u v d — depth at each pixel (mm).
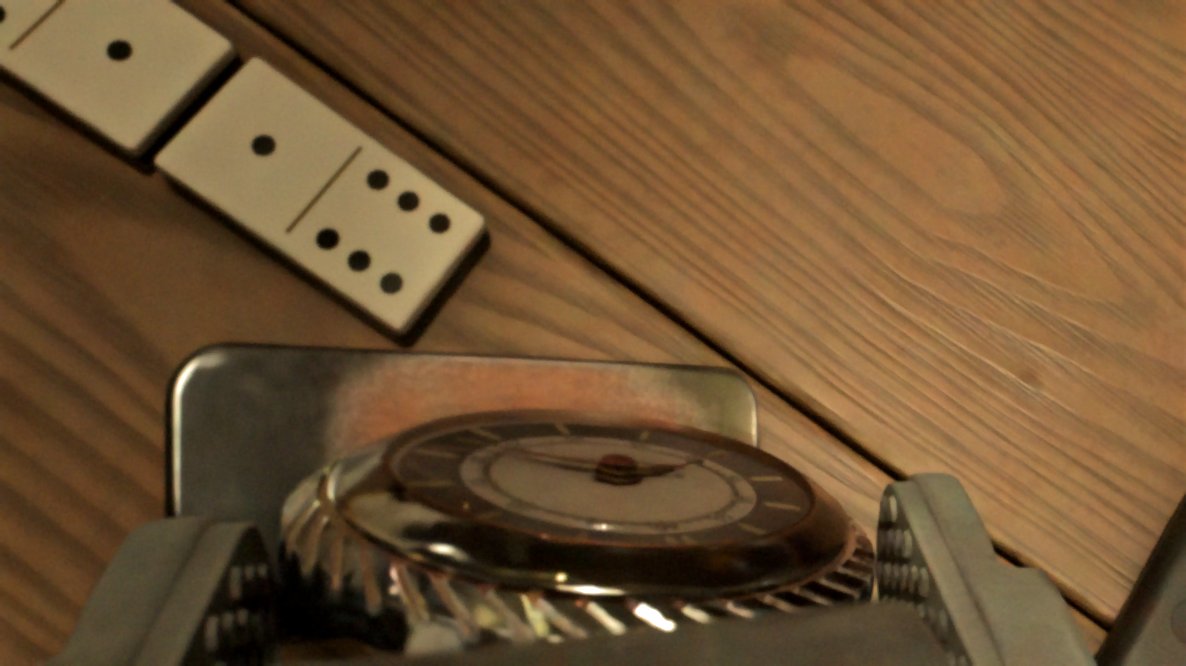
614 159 227
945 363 239
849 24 255
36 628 173
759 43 245
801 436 223
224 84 203
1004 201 255
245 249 199
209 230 198
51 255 188
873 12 258
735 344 225
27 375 182
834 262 237
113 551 180
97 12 194
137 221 194
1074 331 252
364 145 203
